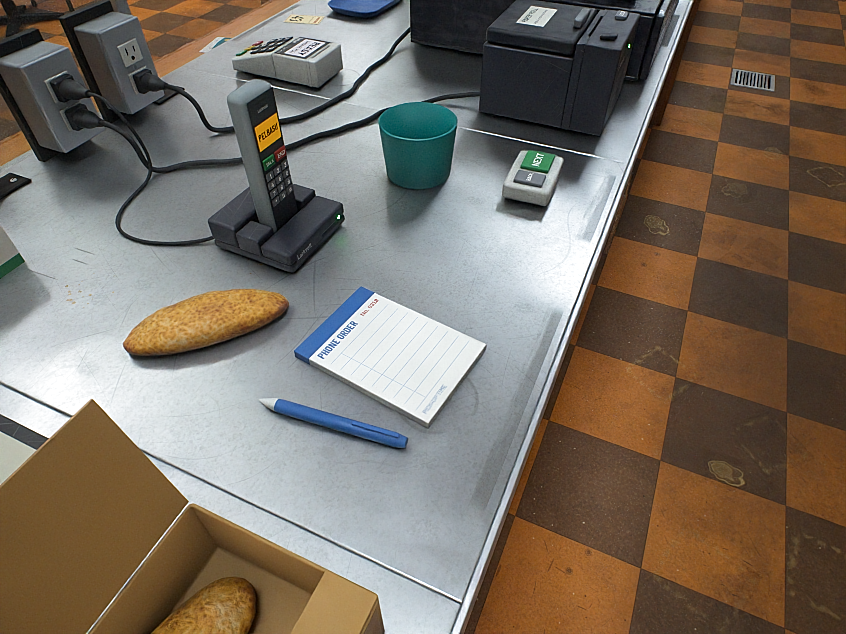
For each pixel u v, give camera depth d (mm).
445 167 720
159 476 340
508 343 547
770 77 3133
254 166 571
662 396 1632
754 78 3172
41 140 752
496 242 655
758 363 1715
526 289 600
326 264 628
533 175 696
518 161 728
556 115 819
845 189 2361
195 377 519
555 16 807
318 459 461
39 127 733
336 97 898
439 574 398
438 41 1035
